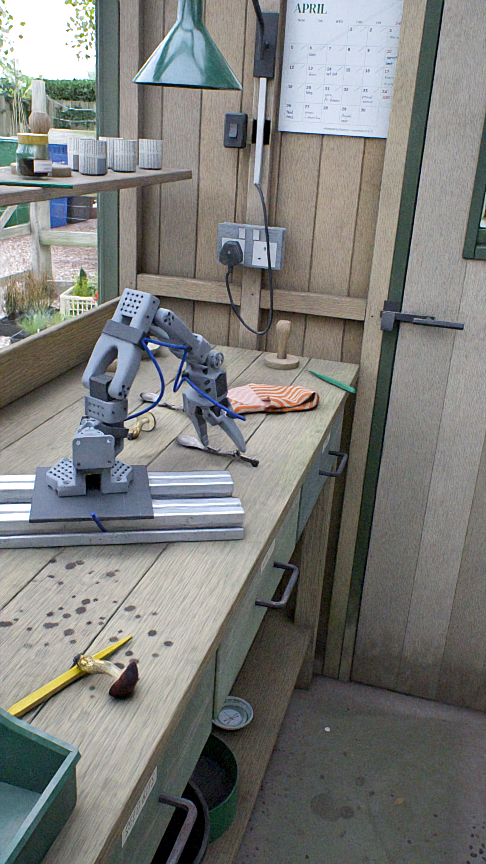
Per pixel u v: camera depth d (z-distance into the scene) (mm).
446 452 1774
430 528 1850
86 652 766
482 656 1929
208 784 1460
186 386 1539
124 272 1844
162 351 1756
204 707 841
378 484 1848
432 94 1530
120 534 956
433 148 1563
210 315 1854
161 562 929
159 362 1677
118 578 891
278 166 1694
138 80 1161
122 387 994
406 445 1795
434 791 1744
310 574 1901
